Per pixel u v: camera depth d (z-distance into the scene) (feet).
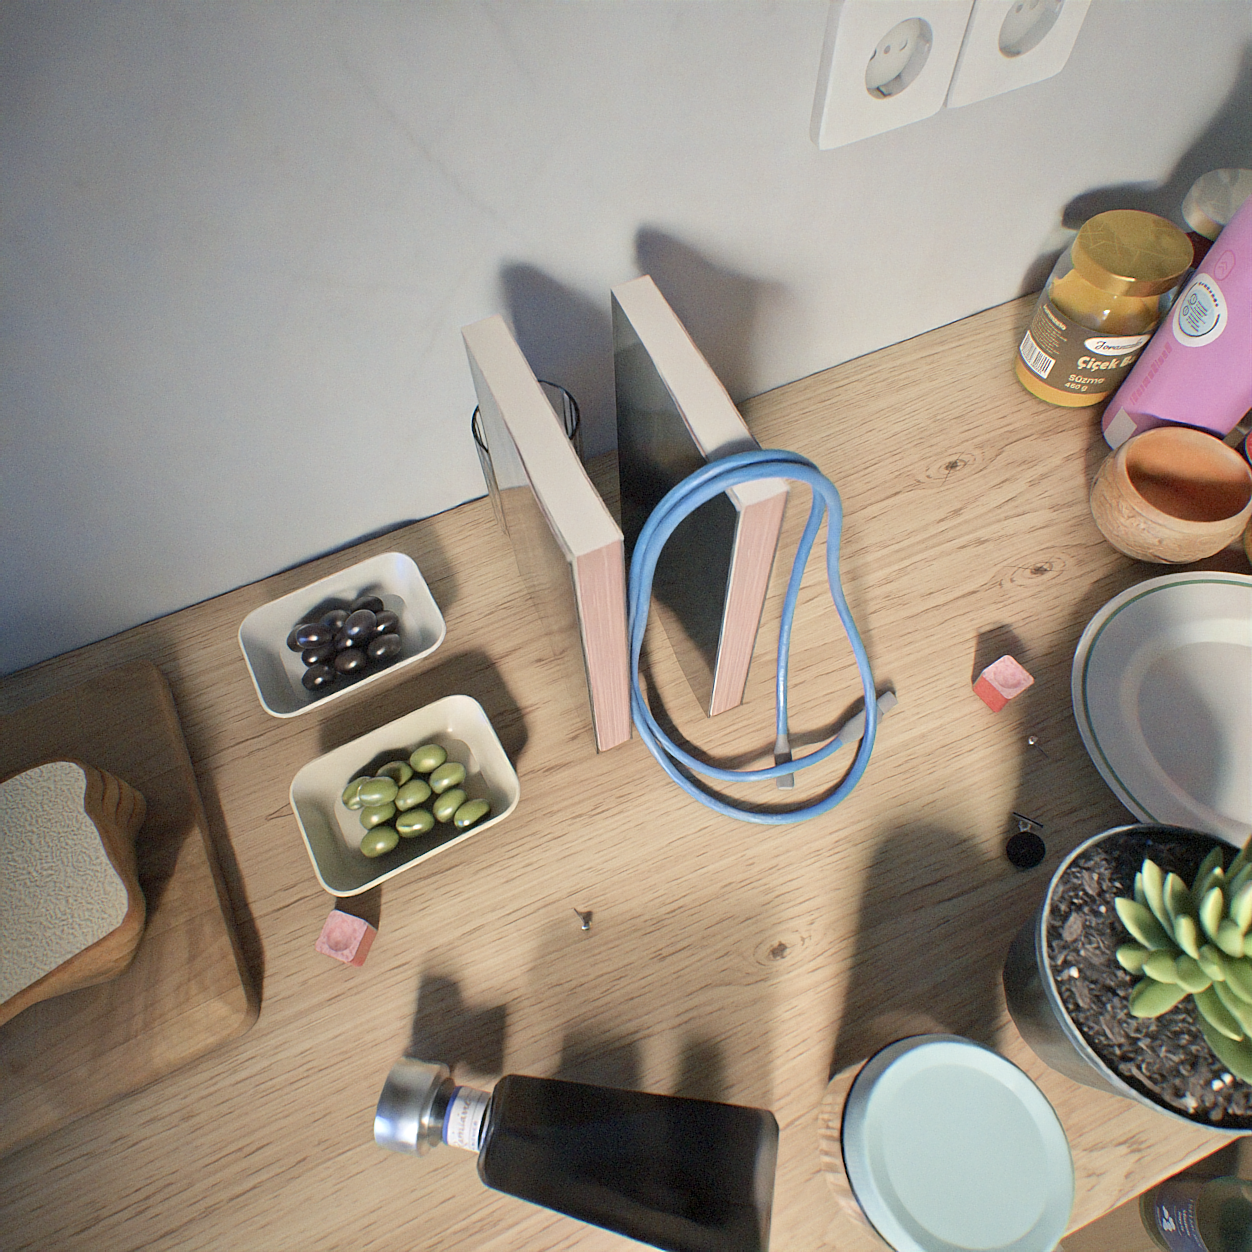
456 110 1.309
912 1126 1.137
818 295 1.967
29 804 1.480
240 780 1.728
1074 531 1.919
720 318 1.898
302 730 1.774
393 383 1.676
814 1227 1.333
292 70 1.177
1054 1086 1.409
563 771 1.706
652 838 1.634
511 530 1.739
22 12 1.015
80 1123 1.447
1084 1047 1.137
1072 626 1.807
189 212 1.270
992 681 1.673
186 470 1.641
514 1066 1.459
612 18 1.294
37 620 1.793
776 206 1.710
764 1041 1.460
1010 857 1.572
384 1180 1.389
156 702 1.754
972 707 1.731
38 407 1.418
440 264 1.509
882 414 2.106
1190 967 1.089
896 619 1.834
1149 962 1.093
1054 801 1.633
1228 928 1.025
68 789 1.489
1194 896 1.205
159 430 1.546
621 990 1.509
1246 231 1.556
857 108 1.552
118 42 1.075
